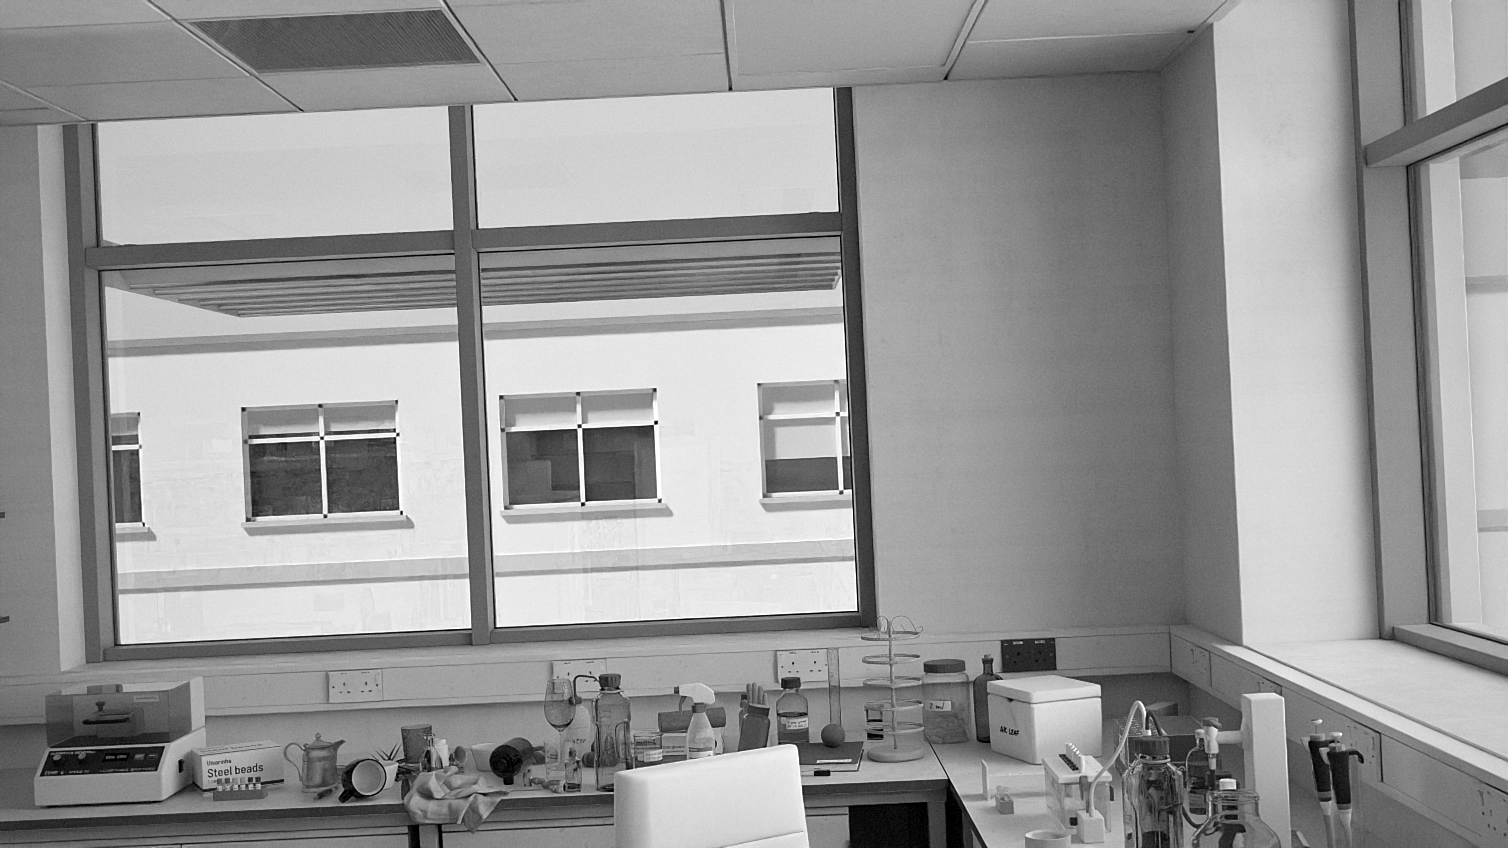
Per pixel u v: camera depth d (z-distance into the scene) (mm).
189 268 5327
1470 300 4037
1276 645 4353
